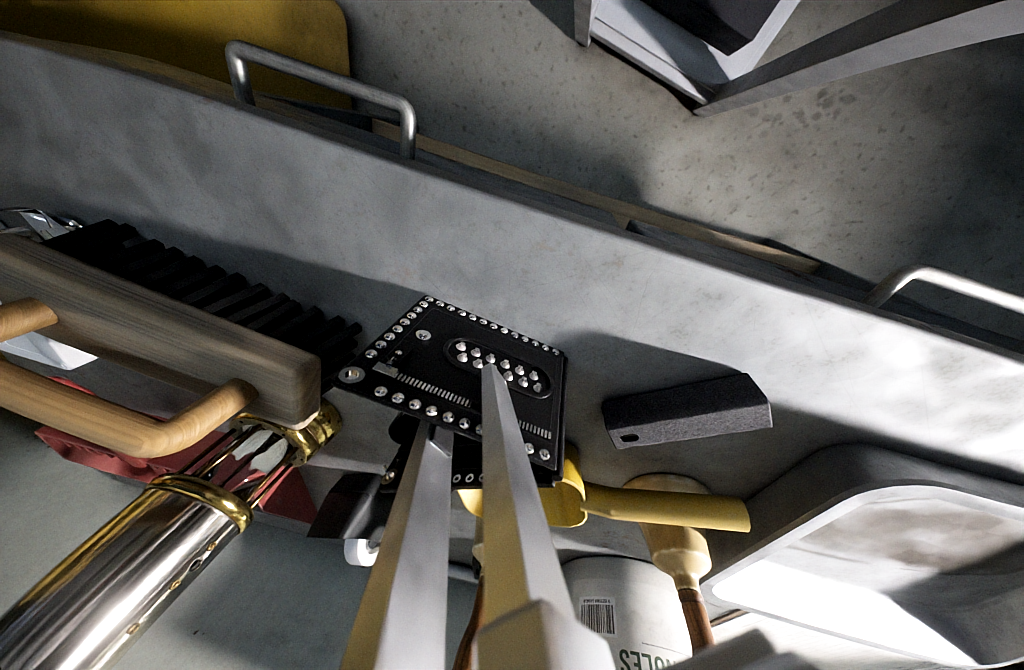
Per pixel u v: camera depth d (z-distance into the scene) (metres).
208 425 0.160
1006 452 0.195
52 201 0.206
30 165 0.194
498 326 0.200
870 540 0.258
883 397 0.187
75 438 0.312
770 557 0.298
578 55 0.750
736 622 0.392
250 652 0.385
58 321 0.177
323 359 0.209
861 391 0.187
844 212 0.841
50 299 0.167
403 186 0.163
